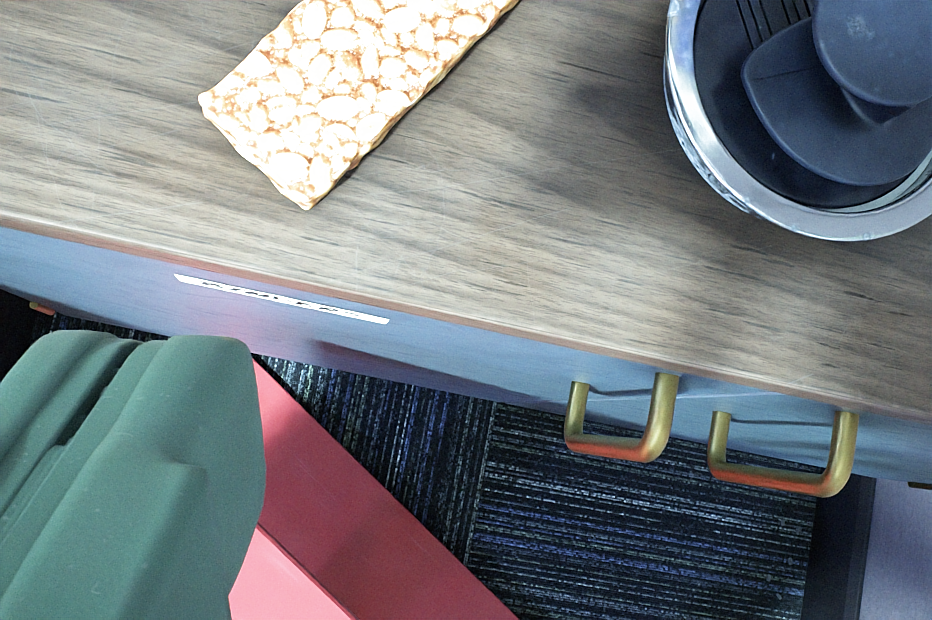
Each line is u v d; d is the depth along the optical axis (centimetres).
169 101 27.5
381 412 107.2
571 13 30.4
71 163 26.8
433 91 29.2
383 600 103.8
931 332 31.8
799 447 68.9
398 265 28.4
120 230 26.9
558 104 29.9
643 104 30.5
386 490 105.1
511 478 109.4
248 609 41.5
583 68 30.2
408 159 28.8
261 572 41.7
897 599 99.8
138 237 27.0
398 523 105.0
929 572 95.8
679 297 30.1
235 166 27.7
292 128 26.7
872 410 32.5
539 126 29.7
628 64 30.6
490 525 108.3
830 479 39.1
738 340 30.3
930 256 32.1
